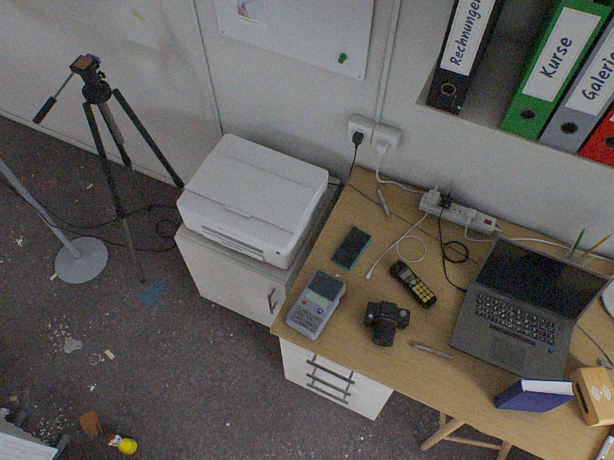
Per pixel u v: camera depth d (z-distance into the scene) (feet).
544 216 5.522
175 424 7.009
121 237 8.485
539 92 3.203
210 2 5.135
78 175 9.122
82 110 8.249
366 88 5.151
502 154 5.067
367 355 5.030
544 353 4.990
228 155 6.113
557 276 4.844
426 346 5.076
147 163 8.782
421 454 6.818
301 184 5.901
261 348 7.542
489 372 4.947
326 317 5.064
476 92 3.756
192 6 5.253
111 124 5.875
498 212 5.800
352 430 6.970
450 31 3.132
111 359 7.460
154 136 7.897
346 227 5.764
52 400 7.169
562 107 3.219
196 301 7.914
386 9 4.322
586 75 2.977
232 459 6.788
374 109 5.341
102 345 7.565
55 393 7.217
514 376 4.927
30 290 8.007
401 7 4.245
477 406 4.787
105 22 6.140
